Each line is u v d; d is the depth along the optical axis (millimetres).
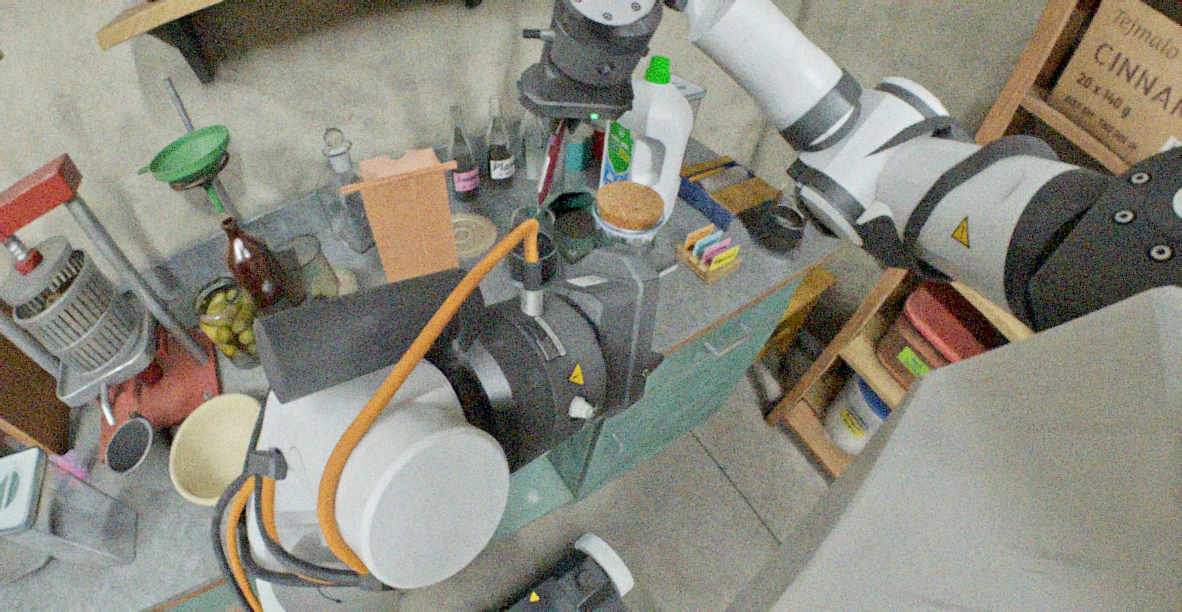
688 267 769
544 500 1288
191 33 451
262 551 192
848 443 1276
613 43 303
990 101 700
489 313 223
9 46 344
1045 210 126
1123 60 293
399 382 152
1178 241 58
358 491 135
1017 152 152
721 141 1328
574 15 291
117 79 476
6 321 414
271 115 660
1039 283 102
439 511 150
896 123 250
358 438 144
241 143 665
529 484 1318
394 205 566
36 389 552
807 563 63
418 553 147
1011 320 650
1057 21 342
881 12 830
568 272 770
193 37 459
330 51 634
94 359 487
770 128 1365
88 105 473
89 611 439
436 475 145
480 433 156
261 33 554
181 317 749
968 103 753
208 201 703
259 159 705
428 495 145
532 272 218
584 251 783
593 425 900
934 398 74
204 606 584
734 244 809
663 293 737
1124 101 320
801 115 281
